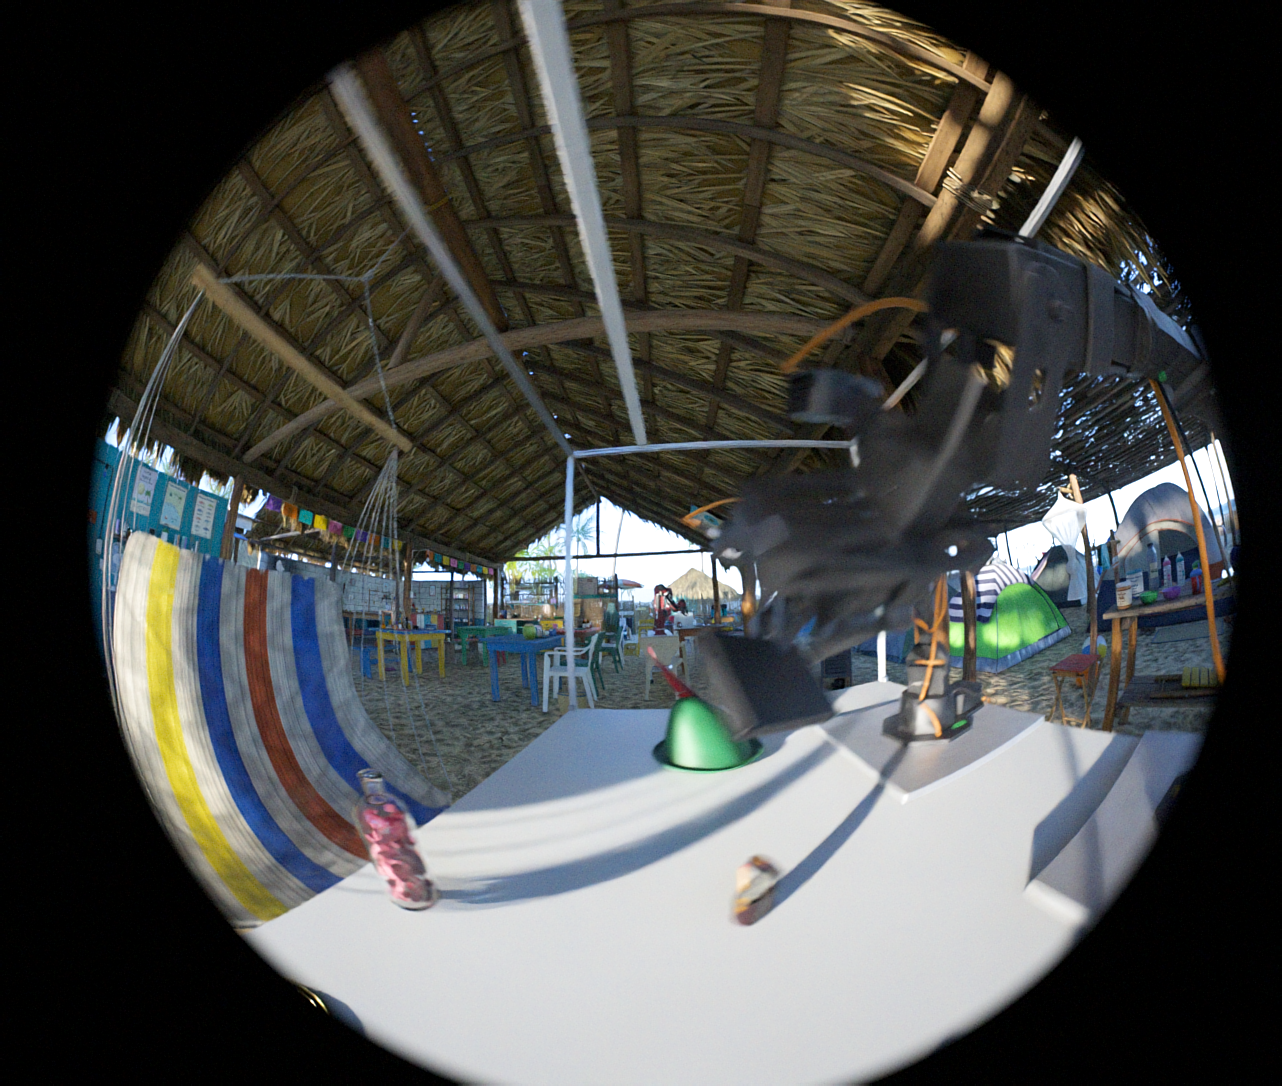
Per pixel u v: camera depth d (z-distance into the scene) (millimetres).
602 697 3712
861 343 1434
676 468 4956
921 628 533
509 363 659
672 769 555
